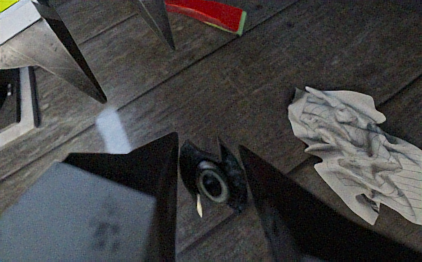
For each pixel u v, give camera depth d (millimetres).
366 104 245
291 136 256
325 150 235
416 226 191
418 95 251
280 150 250
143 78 356
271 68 314
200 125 288
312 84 287
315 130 252
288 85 294
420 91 253
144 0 95
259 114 279
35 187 52
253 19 378
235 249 209
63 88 383
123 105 334
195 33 390
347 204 203
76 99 362
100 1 524
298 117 244
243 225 218
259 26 366
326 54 308
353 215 204
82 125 329
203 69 340
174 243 59
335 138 225
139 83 352
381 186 193
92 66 399
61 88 384
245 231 215
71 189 50
